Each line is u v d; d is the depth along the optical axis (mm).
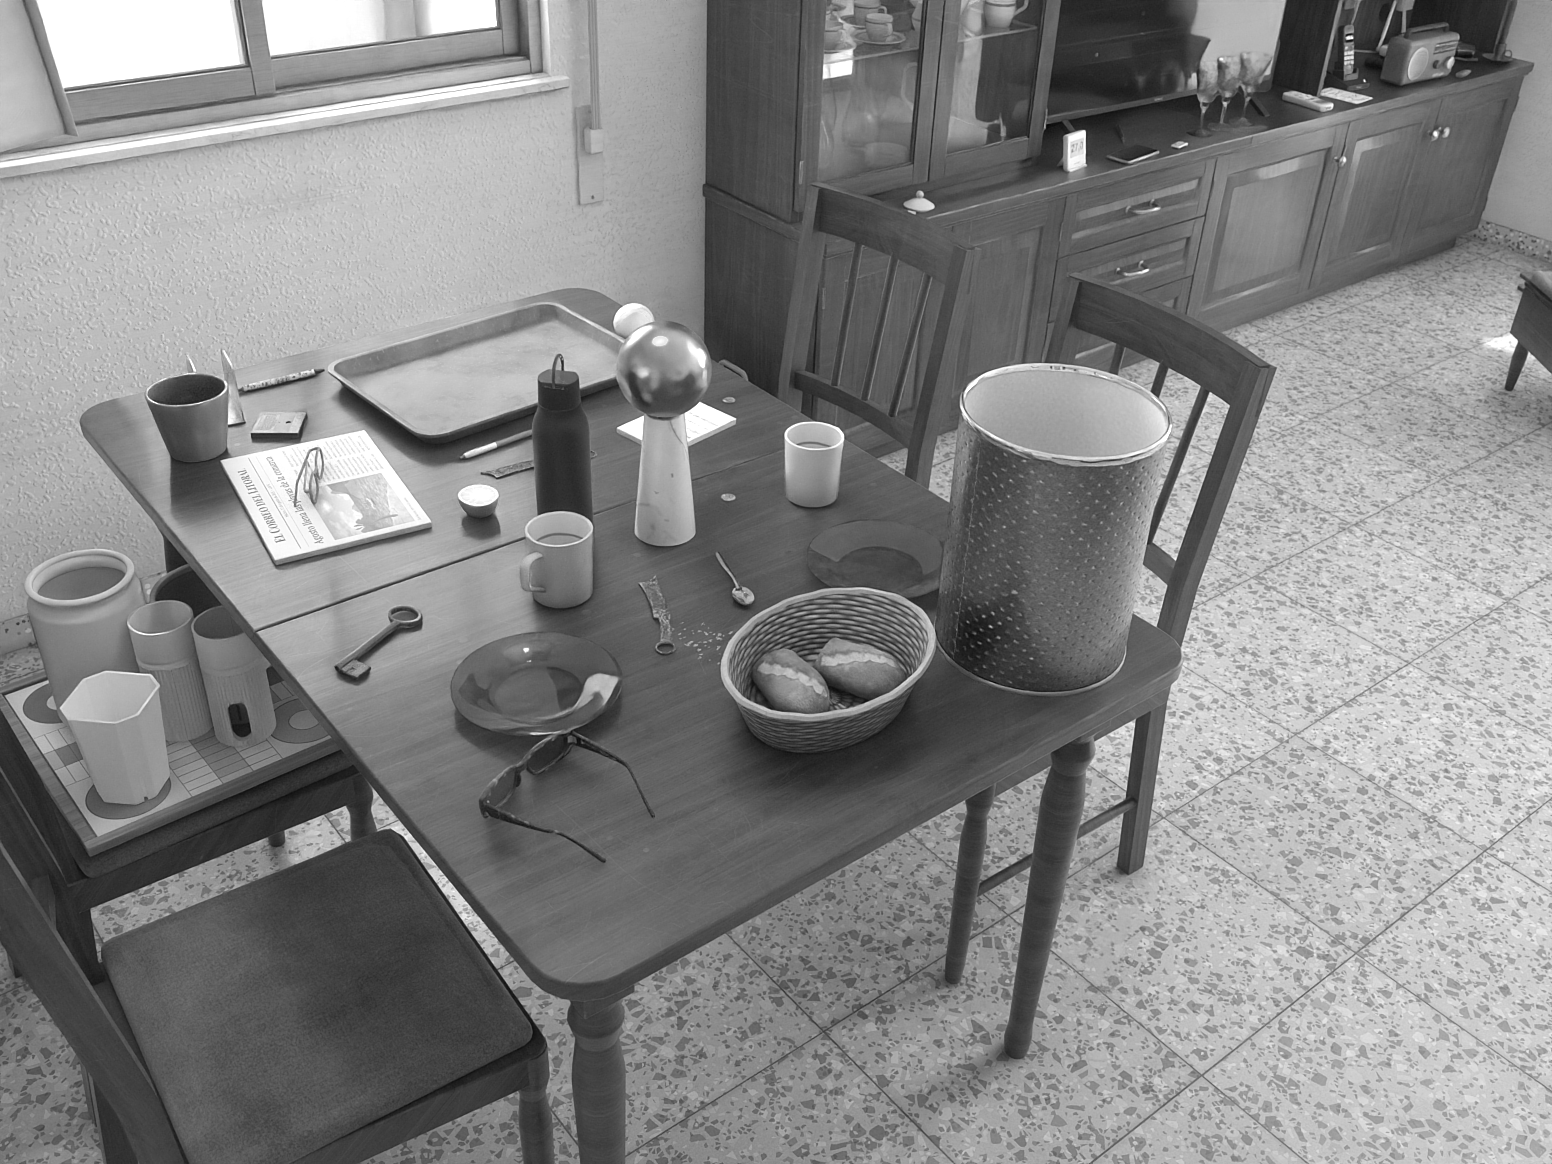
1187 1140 2103
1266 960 2393
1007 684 1708
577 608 1817
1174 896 2505
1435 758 2841
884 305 2566
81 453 2854
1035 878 2006
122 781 1867
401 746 1588
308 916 1761
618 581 1870
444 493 2035
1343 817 2689
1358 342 4489
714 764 1584
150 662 1924
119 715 1919
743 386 2350
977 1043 2231
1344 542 3500
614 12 3146
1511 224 5195
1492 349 4485
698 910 1406
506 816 1461
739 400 2308
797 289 2666
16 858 1576
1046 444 1782
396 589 1836
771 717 1545
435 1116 1615
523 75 3108
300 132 2838
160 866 1907
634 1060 2180
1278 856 2597
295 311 2998
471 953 1737
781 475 2115
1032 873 2010
